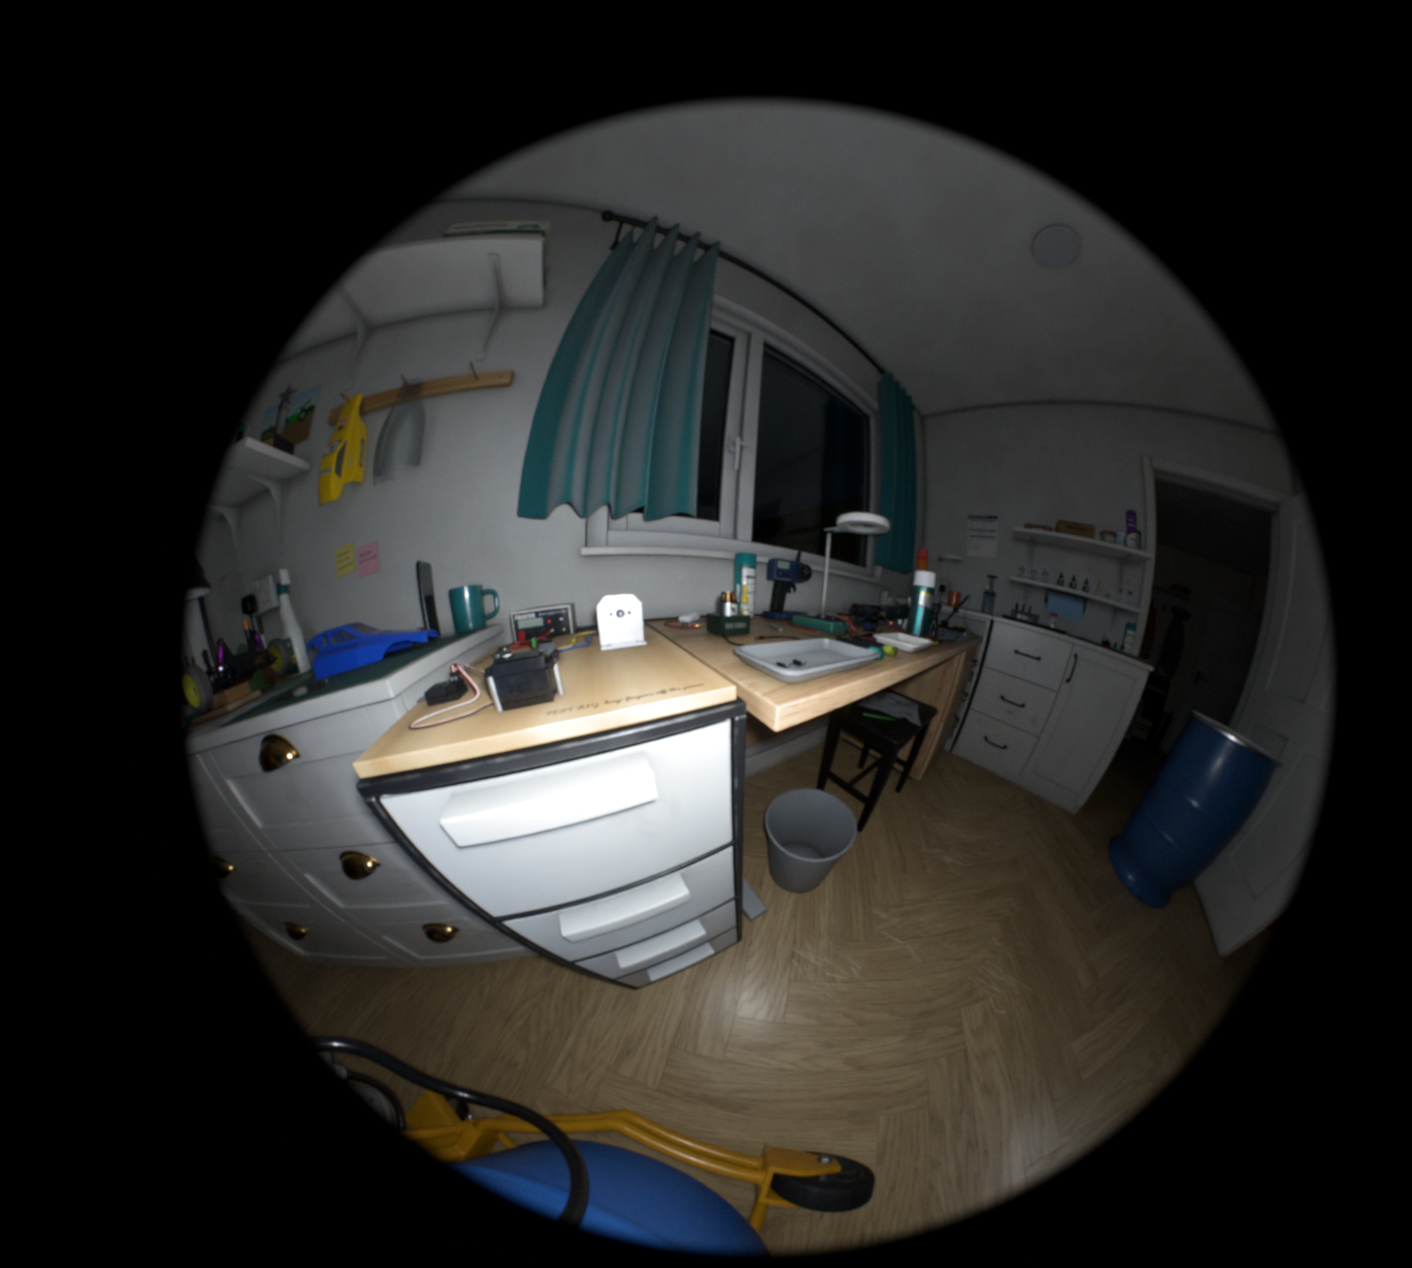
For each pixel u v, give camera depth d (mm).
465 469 225
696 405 383
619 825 163
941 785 1011
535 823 99
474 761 90
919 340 457
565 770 127
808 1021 244
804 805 719
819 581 991
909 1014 210
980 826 734
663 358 273
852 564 1195
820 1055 160
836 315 446
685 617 591
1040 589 907
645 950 221
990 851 609
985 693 1044
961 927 390
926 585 549
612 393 286
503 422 229
